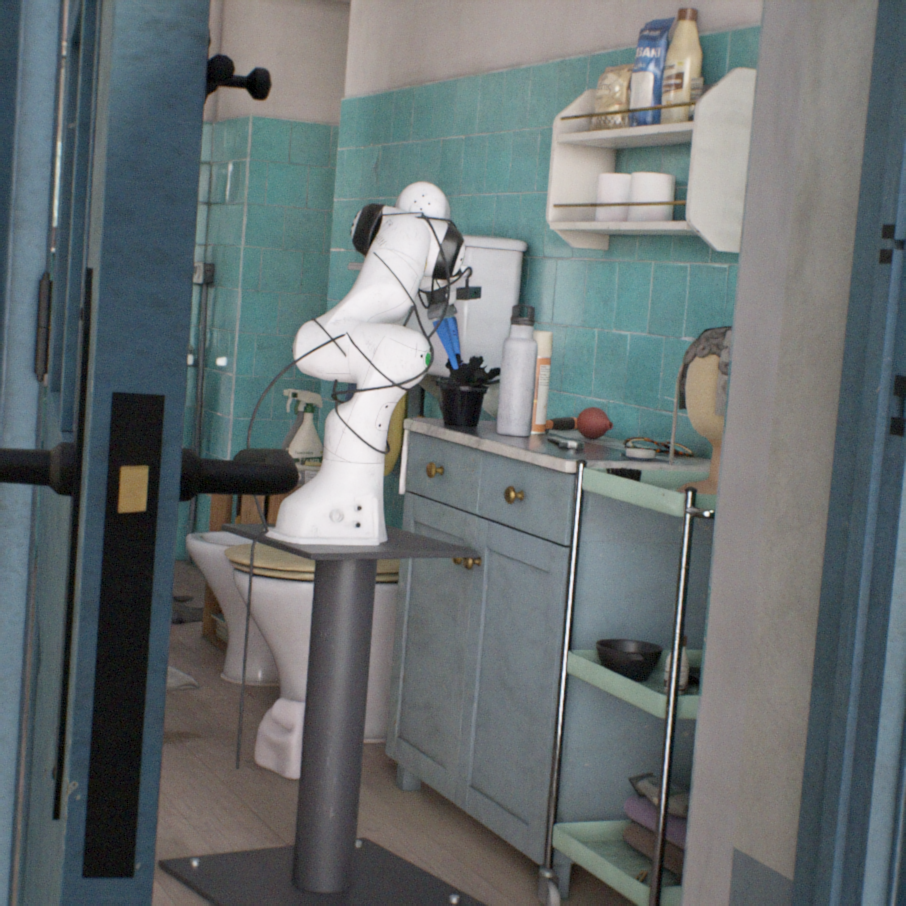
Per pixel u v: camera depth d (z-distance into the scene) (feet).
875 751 7.061
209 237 23.346
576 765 11.538
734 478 8.248
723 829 8.233
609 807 11.661
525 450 11.796
